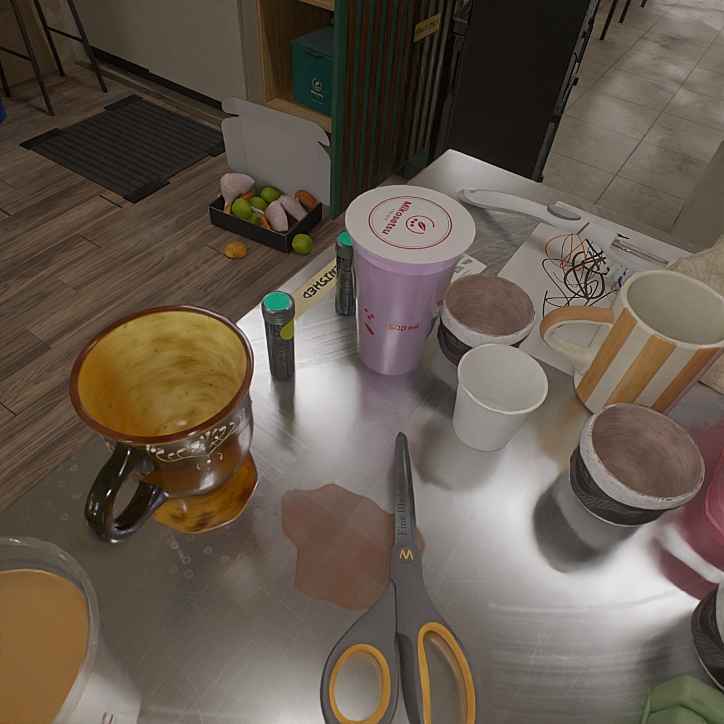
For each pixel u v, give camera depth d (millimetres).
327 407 430
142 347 320
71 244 1852
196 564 345
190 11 2179
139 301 1696
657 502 324
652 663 324
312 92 2309
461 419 400
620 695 312
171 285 1751
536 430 428
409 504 370
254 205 1928
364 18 1437
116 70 2744
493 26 1496
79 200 2016
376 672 312
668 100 2923
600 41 3444
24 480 1288
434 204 384
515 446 417
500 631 331
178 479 295
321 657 315
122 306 1678
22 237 1860
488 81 1599
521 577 353
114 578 337
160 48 2407
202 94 2534
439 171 670
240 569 345
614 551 368
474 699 295
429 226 367
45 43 2615
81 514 362
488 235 591
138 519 286
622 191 2292
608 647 328
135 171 2153
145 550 349
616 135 2619
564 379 464
